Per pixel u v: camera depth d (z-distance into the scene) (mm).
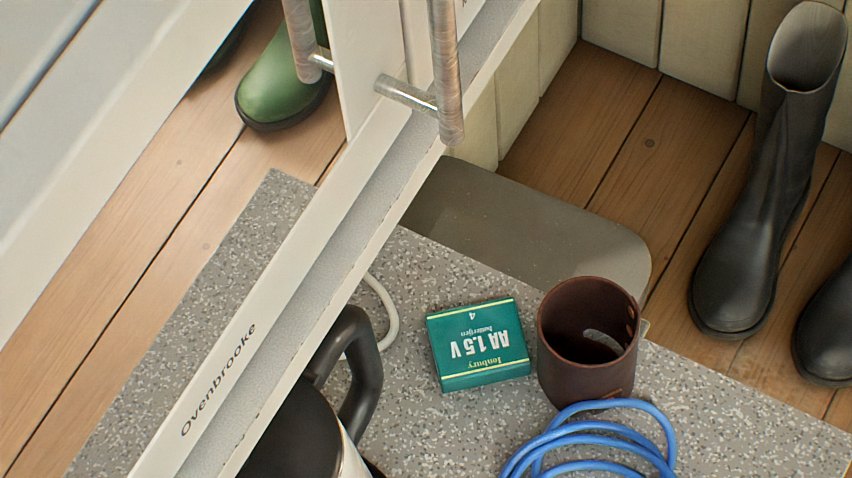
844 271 2311
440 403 1352
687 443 1324
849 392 2314
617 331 1348
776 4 2296
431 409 1350
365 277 1400
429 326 1360
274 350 870
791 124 2181
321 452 1101
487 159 2443
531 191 2013
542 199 2002
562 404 1326
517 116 2484
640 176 2487
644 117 2532
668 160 2496
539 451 1315
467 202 1994
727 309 2323
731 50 2431
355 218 902
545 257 1953
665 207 2461
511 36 964
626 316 1310
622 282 1940
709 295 2338
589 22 2553
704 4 2377
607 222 1988
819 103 2151
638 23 2492
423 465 1329
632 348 1270
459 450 1333
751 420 1330
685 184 2476
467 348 1349
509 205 1992
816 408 2306
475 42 949
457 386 1347
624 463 1320
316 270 889
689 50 2482
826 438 1319
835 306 2310
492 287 1396
